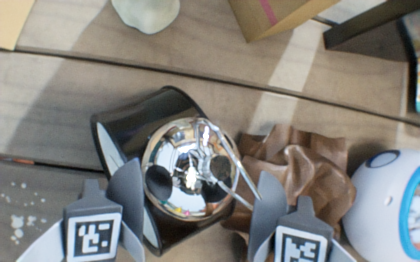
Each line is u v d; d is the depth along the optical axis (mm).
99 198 112
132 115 189
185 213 155
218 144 158
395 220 249
